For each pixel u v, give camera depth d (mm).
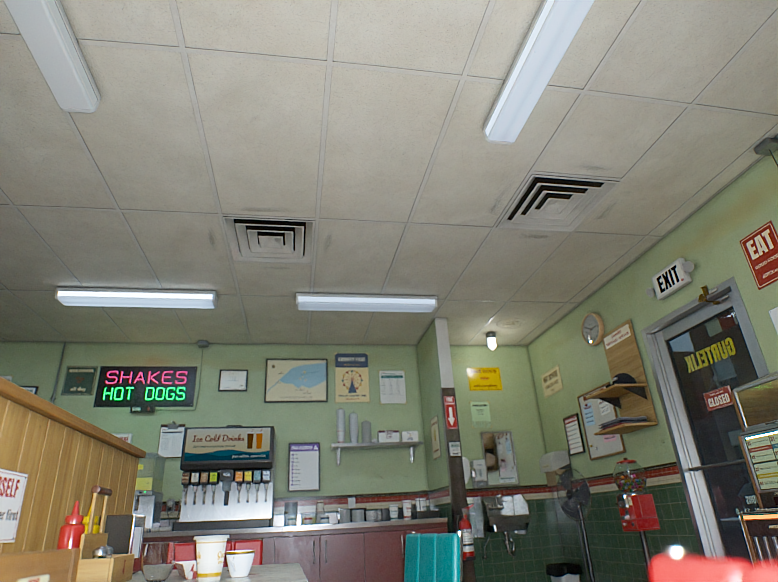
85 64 2021
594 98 2382
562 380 5054
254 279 3932
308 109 2355
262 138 2514
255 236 3388
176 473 4631
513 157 2758
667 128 2595
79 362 4899
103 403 4773
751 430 2377
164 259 3570
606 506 4254
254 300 4297
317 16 1919
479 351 5718
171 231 3244
